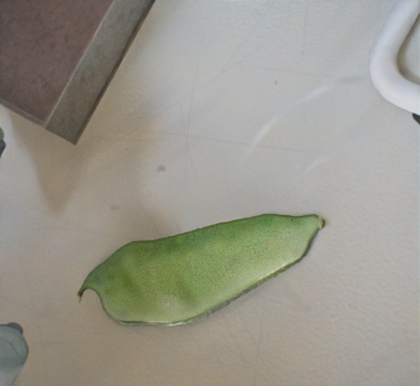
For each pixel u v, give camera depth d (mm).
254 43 215
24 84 252
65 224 228
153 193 217
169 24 232
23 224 236
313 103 201
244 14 220
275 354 186
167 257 203
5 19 265
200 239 200
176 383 196
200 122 216
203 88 219
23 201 239
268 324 189
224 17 223
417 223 179
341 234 187
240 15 220
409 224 180
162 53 230
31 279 229
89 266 220
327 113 198
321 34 206
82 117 232
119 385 204
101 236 221
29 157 243
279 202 198
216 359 193
